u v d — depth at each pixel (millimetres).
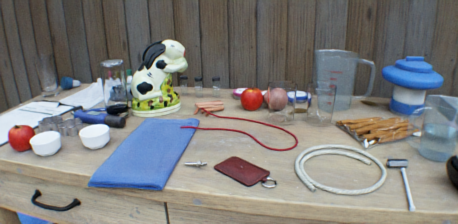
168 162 602
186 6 1104
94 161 627
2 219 825
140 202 630
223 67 1162
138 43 1202
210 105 881
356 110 871
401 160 569
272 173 579
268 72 1135
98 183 547
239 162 597
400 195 494
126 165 595
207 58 1167
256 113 863
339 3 985
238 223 593
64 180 601
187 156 646
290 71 1117
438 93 1017
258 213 519
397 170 567
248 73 1151
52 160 629
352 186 528
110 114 819
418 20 944
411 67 758
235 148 675
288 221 566
